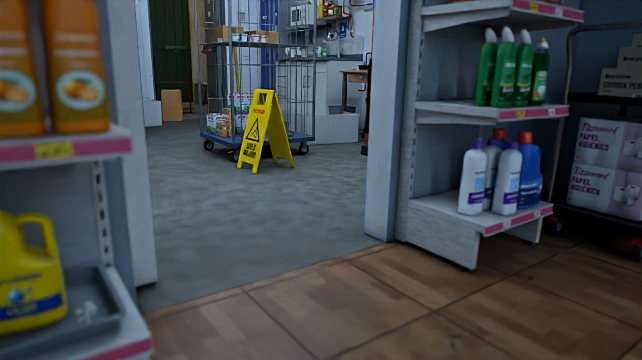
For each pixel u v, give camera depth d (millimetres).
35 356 804
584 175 1898
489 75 1512
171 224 2088
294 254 1778
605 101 1765
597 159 1849
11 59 667
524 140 1694
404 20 1694
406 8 1687
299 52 5978
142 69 5741
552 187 1972
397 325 1294
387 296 1460
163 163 3405
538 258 1781
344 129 4477
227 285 1513
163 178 2947
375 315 1345
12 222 842
